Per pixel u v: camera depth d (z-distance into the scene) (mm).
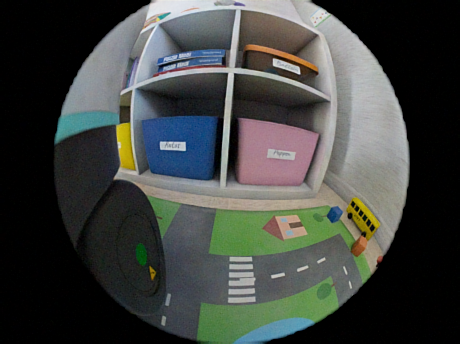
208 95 513
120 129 300
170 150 338
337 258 108
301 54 308
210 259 162
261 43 349
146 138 320
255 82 289
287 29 179
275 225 253
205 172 366
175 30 203
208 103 606
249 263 158
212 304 72
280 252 176
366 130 202
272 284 109
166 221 230
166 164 359
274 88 310
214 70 232
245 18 169
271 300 75
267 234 227
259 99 514
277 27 188
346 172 344
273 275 127
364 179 223
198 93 466
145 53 184
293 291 82
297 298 63
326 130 286
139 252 71
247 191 353
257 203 347
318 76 260
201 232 223
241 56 487
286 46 315
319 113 313
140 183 360
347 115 310
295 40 237
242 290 103
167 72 279
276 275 126
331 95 227
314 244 175
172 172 371
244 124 301
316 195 387
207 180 381
